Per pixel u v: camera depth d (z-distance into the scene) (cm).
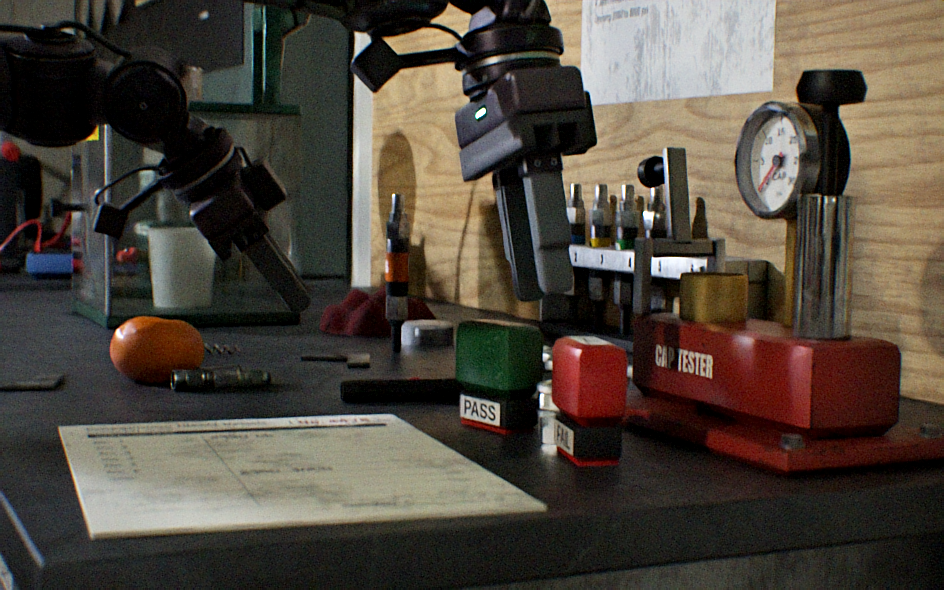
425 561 66.4
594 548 70.1
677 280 138.4
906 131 109.3
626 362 81.5
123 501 69.8
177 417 95.8
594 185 152.5
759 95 126.0
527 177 87.3
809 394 82.7
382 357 129.5
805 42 120.1
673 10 138.0
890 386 84.7
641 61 143.5
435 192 191.0
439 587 66.8
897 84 110.1
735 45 129.0
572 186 148.8
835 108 85.1
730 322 94.6
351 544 64.8
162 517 66.7
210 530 65.3
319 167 224.9
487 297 177.0
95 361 123.4
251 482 74.6
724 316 94.9
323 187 225.5
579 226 148.6
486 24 89.6
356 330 146.5
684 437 88.7
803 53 120.3
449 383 104.7
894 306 110.9
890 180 111.0
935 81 106.4
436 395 104.5
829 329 85.0
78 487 72.8
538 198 86.9
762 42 125.4
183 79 114.5
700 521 72.6
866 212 113.6
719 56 131.3
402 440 87.2
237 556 62.6
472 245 180.7
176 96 113.2
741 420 89.6
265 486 73.7
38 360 123.4
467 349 94.1
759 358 86.6
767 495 75.0
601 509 71.2
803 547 75.6
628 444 88.8
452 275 186.5
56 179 378.2
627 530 70.8
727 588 84.2
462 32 182.2
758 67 126.0
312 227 225.3
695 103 135.0
